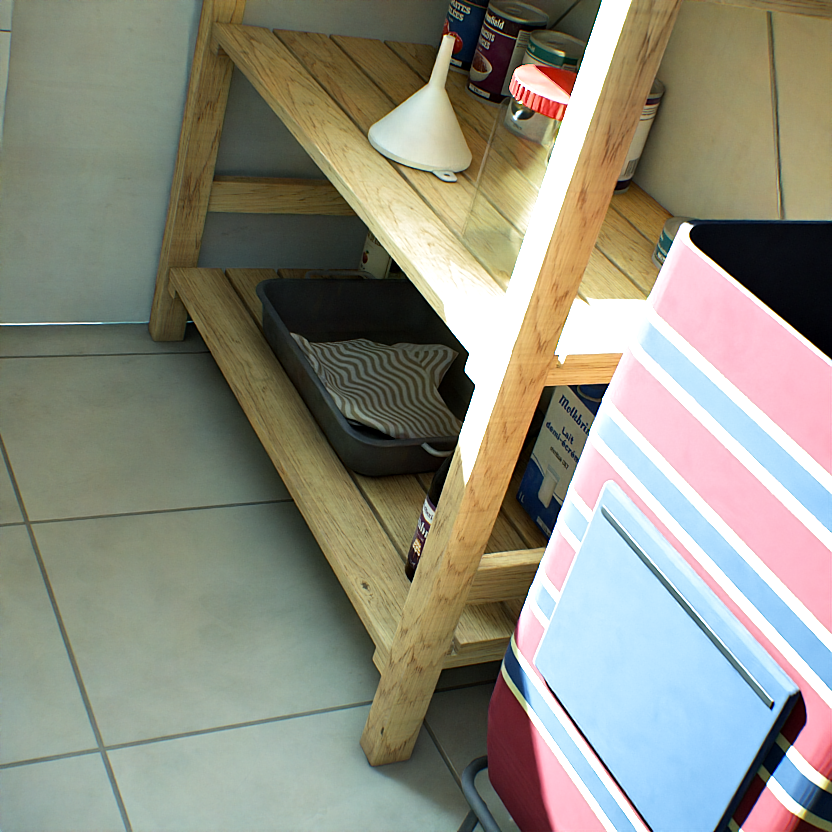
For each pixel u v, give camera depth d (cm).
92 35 160.1
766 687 85.0
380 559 137.8
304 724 132.4
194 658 136.0
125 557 145.9
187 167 170.1
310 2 169.9
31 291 176.8
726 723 88.4
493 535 146.4
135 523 151.1
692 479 91.1
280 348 162.3
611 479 98.5
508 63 157.8
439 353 168.0
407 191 132.4
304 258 193.0
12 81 159.1
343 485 146.9
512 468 113.0
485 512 114.8
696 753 91.2
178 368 179.8
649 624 94.6
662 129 148.8
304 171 184.3
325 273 173.9
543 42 150.2
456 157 139.3
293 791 125.1
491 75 158.9
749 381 86.0
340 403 155.4
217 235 184.3
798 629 83.6
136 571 144.5
